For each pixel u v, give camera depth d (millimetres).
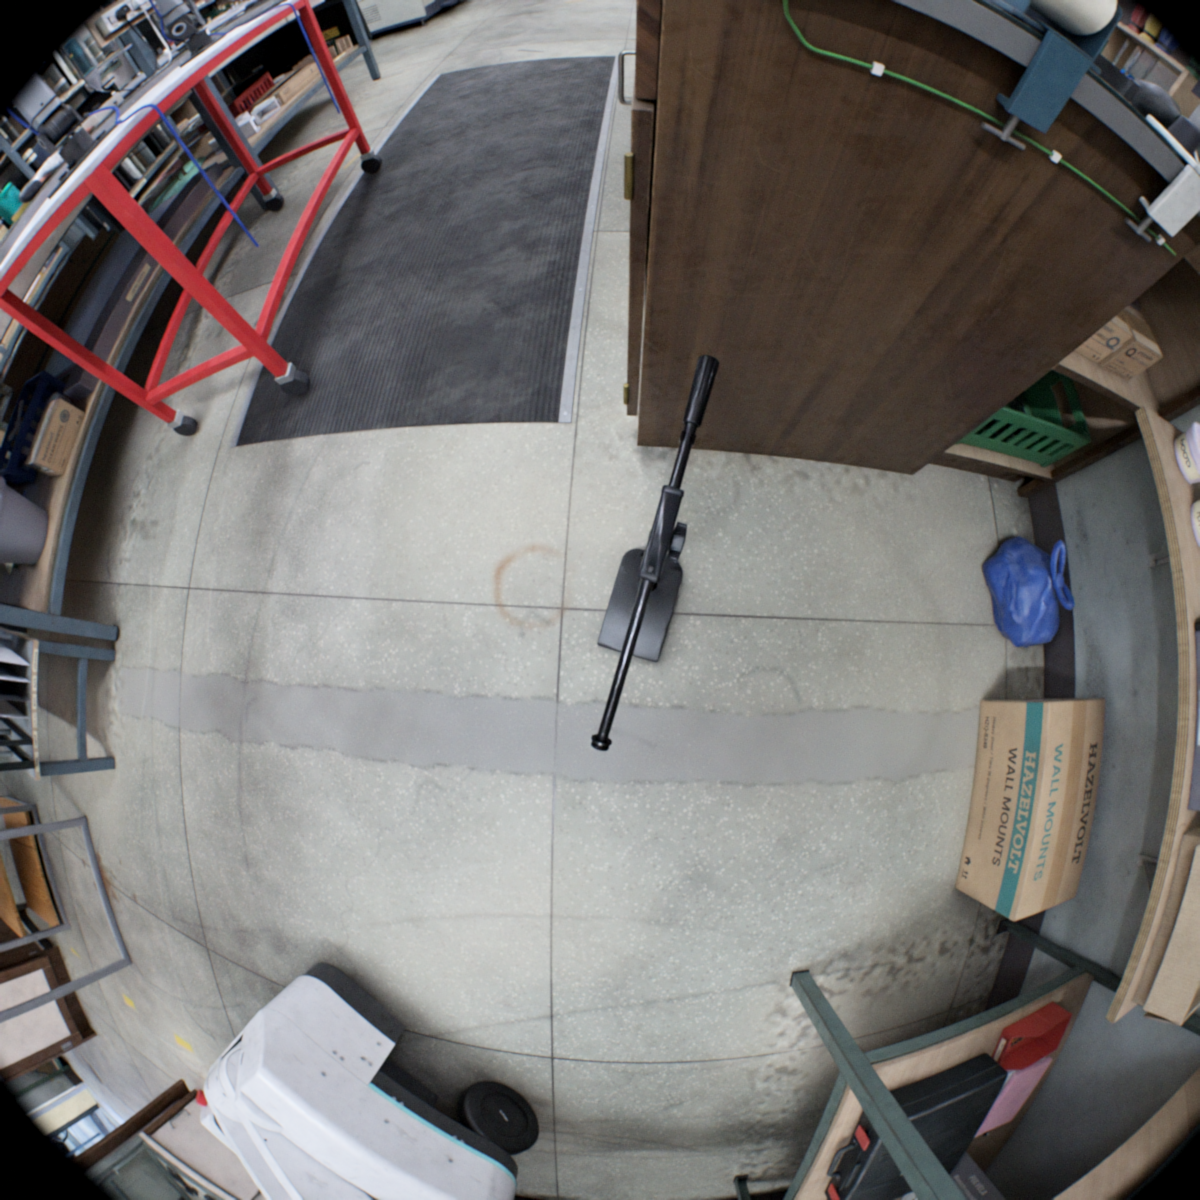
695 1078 654
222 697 776
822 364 559
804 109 217
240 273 973
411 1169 317
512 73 1151
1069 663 705
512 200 973
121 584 814
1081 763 561
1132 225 162
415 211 977
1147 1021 212
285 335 912
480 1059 660
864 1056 423
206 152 809
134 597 810
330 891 719
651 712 780
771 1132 612
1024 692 778
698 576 815
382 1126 373
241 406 884
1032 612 689
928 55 132
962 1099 303
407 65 1240
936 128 194
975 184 232
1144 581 508
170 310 969
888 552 823
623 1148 610
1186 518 320
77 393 603
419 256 941
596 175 988
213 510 841
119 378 576
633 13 1342
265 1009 451
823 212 320
